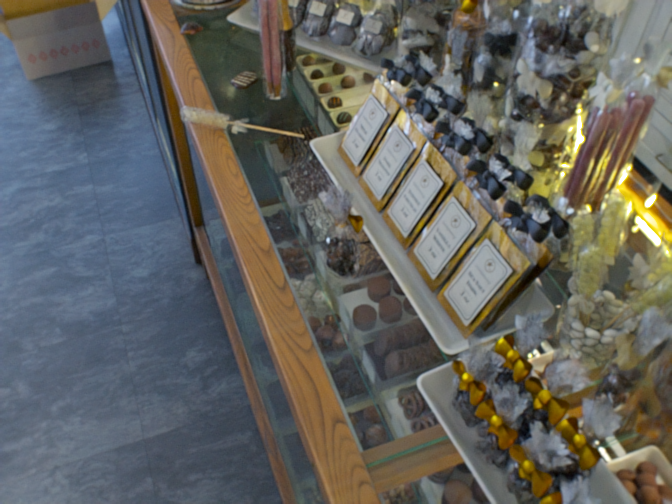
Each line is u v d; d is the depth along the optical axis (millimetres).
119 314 2089
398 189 973
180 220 2365
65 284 2167
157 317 2083
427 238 883
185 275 2197
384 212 963
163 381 1932
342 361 1641
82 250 2266
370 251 1524
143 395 1901
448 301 852
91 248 2272
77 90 2880
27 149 2615
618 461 978
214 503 1698
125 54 3072
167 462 1769
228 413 1866
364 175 998
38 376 1938
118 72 2974
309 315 1775
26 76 2910
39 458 1772
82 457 1776
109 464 1763
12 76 2945
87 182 2492
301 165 1749
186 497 1707
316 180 1705
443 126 859
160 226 2345
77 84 2910
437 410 742
